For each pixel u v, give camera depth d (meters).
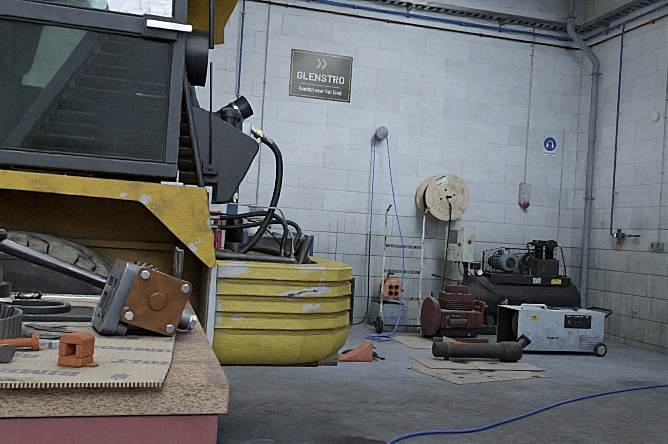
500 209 8.507
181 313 0.863
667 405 4.679
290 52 7.798
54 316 0.930
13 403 0.595
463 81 8.377
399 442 3.412
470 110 8.401
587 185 8.358
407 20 8.182
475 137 8.418
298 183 7.819
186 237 2.297
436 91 8.280
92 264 2.248
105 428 0.619
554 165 8.713
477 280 7.730
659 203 7.318
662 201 7.277
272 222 2.912
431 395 4.496
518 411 4.217
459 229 7.738
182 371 0.683
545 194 8.677
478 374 5.303
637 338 7.507
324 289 2.523
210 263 2.318
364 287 8.027
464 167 8.377
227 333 2.385
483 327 7.710
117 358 0.705
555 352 6.733
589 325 6.629
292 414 3.809
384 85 8.102
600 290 8.166
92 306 1.120
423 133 8.233
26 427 0.602
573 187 8.786
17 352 0.706
